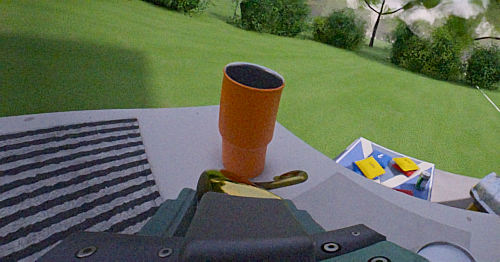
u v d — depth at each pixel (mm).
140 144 89
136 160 69
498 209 409
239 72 224
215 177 66
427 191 697
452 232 123
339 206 166
